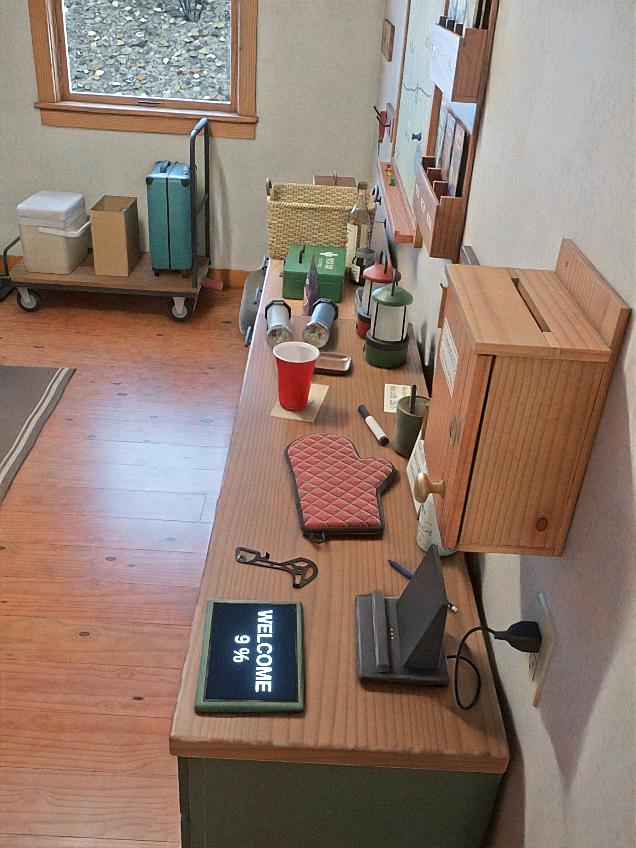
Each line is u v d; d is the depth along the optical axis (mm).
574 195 891
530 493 816
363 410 1616
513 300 823
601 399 759
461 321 824
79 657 2189
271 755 946
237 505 1337
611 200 779
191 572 2518
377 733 957
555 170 968
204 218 4512
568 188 914
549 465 798
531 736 927
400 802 1008
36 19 3989
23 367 3637
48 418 3280
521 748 963
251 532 1277
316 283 2194
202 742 936
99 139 4300
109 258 4130
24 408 3323
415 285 2198
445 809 1014
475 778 981
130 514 2757
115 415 3335
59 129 4276
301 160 4341
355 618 1123
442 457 886
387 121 3238
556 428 776
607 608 727
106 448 3111
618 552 710
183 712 966
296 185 2774
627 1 769
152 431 3242
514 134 1183
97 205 4144
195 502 2841
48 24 4010
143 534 2667
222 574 1186
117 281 4109
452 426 831
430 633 994
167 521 2736
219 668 1014
